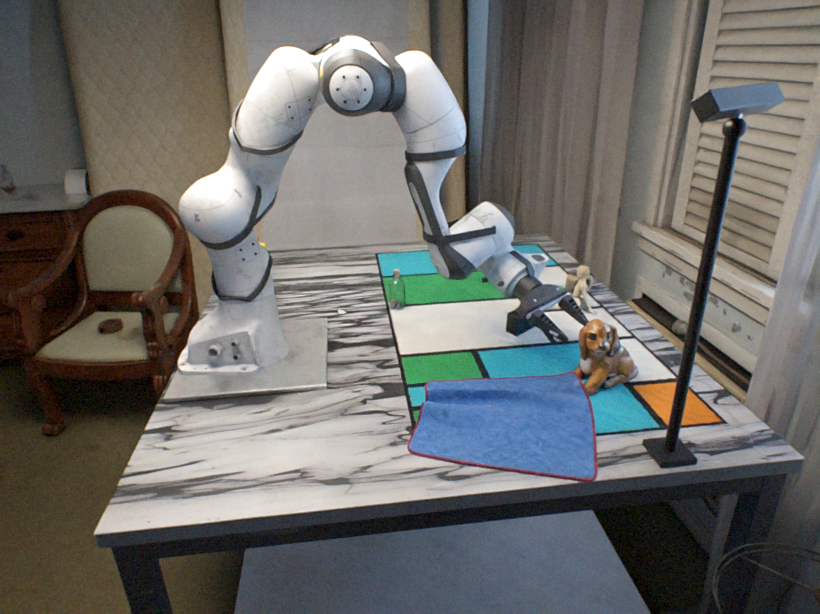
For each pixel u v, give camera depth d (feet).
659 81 5.964
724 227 5.239
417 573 4.691
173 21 8.741
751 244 4.937
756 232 4.862
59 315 9.358
